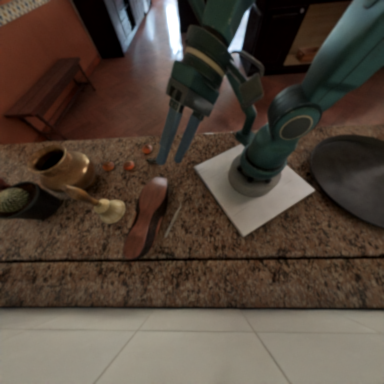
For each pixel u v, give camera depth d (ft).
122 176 1.514
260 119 6.238
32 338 0.642
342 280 0.977
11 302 1.032
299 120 0.646
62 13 7.448
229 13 0.446
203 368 0.462
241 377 0.426
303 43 7.740
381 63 0.450
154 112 6.947
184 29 11.789
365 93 6.662
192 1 0.935
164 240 1.174
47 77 6.180
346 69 0.474
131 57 10.251
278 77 7.784
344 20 0.476
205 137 1.718
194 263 1.081
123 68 9.474
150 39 11.757
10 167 1.676
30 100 5.332
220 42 0.463
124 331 0.690
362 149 1.476
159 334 0.660
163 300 0.984
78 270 1.106
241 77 0.515
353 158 1.429
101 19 8.657
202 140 1.697
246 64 8.045
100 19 8.657
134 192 1.411
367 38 0.407
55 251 1.185
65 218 1.322
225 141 1.667
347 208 1.195
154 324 0.754
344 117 5.981
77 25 8.389
